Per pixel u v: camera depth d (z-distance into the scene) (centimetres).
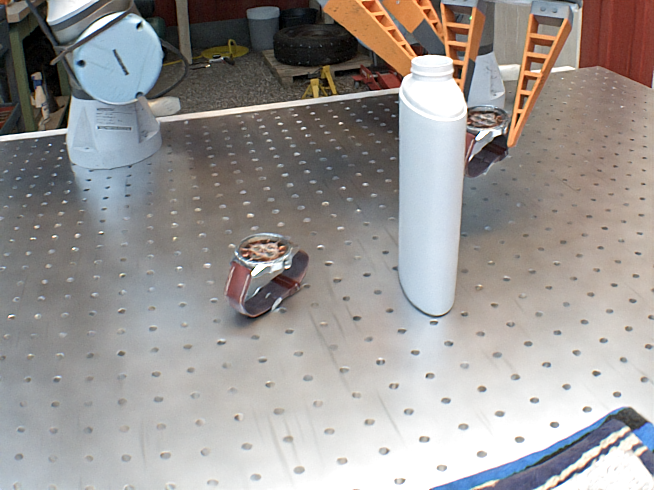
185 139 73.6
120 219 53.8
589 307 39.7
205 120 80.4
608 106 81.4
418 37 55.4
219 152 69.7
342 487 25.7
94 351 35.2
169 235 51.4
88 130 64.9
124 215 54.6
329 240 51.1
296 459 27.7
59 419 28.1
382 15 50.3
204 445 28.2
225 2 457.7
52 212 54.1
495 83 81.3
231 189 60.6
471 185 60.4
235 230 52.7
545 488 21.5
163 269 46.1
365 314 41.1
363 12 49.2
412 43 72.4
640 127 73.2
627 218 51.6
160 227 52.7
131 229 52.1
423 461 27.4
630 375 31.9
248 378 34.3
